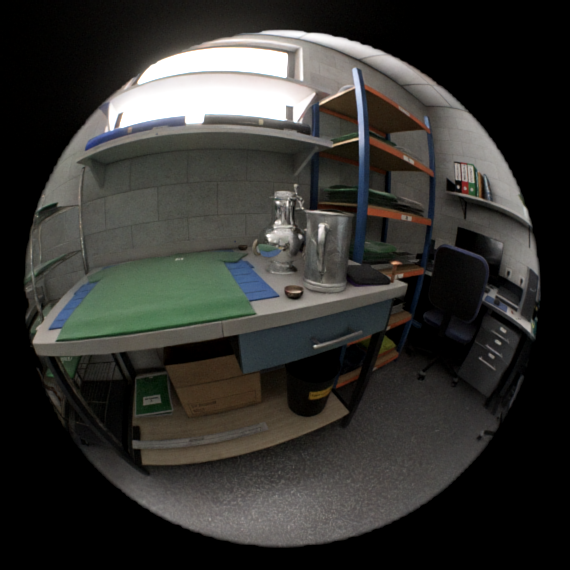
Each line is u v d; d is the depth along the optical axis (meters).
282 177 1.082
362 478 0.679
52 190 0.453
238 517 0.473
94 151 0.424
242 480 0.699
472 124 0.752
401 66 0.604
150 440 0.664
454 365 1.372
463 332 1.076
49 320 0.312
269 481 0.706
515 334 0.642
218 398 0.886
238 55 0.673
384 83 1.001
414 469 0.633
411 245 1.780
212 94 0.698
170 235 0.955
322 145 0.832
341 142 0.881
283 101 0.854
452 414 0.909
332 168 1.176
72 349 0.280
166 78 0.403
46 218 0.433
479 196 1.053
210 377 0.818
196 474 0.683
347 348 1.476
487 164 0.908
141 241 0.896
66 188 0.539
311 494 0.628
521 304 0.720
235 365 0.841
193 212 0.964
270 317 0.467
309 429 0.859
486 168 0.949
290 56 0.768
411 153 0.902
